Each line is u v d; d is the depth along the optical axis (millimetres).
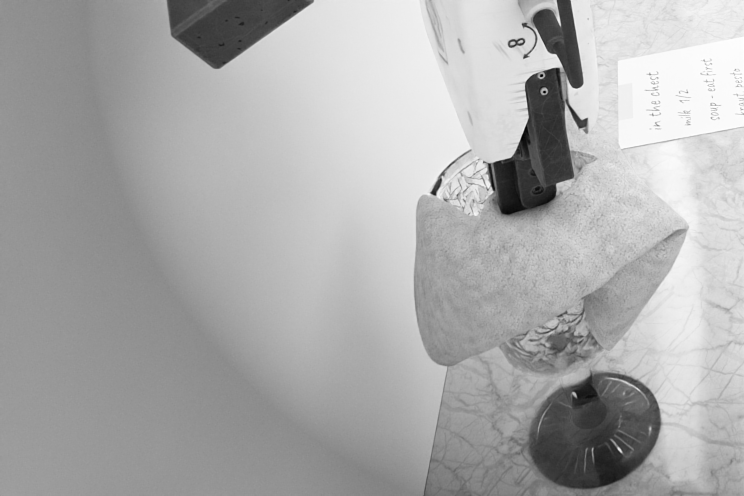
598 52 912
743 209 731
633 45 909
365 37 639
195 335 422
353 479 529
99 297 371
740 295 673
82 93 381
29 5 362
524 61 398
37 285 343
